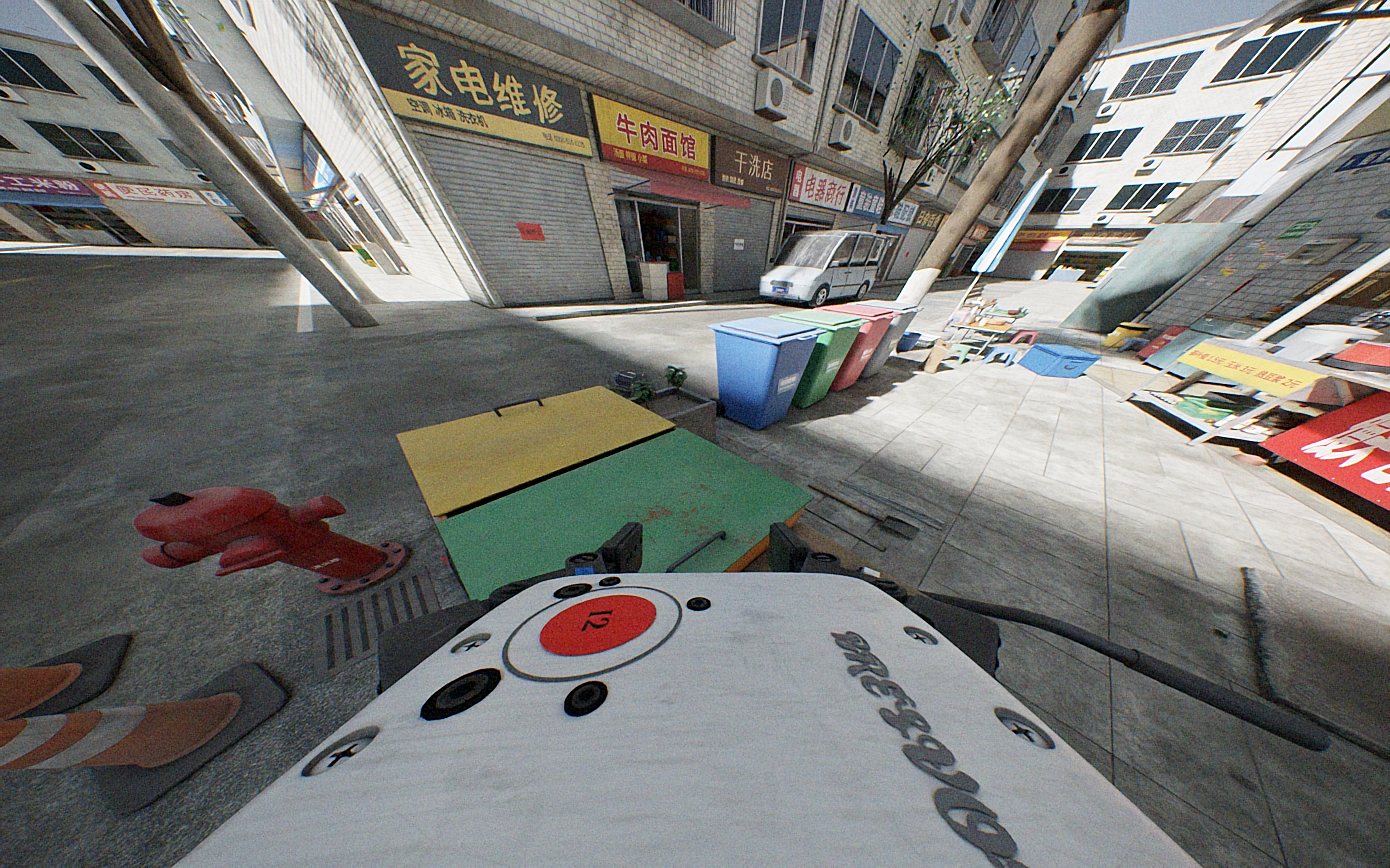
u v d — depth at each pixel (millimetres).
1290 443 1917
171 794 693
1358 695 907
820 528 1434
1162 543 1431
